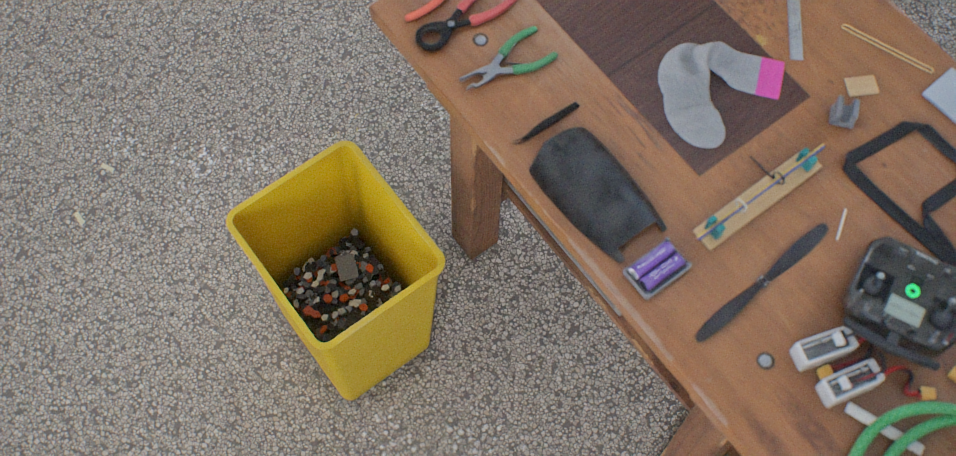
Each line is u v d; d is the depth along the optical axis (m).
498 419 2.170
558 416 2.174
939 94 1.636
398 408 2.178
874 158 1.598
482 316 2.258
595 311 2.264
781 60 1.666
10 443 2.143
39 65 2.496
